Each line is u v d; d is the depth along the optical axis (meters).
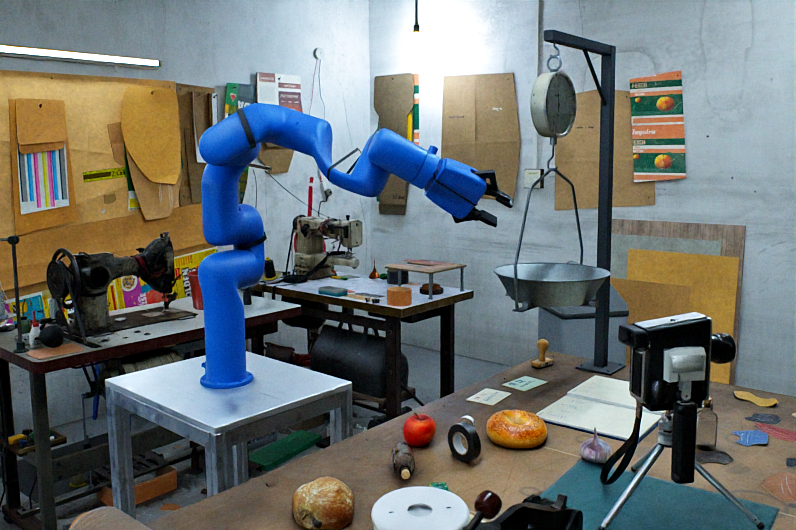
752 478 1.248
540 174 4.560
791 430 1.462
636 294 4.191
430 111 5.137
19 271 3.588
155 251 2.990
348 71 5.312
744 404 1.622
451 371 3.613
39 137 3.591
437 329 5.272
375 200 5.560
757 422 1.507
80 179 3.812
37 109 3.580
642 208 4.188
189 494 3.026
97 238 3.897
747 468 1.288
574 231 4.486
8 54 3.460
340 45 5.231
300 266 3.966
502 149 4.767
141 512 2.867
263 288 3.761
